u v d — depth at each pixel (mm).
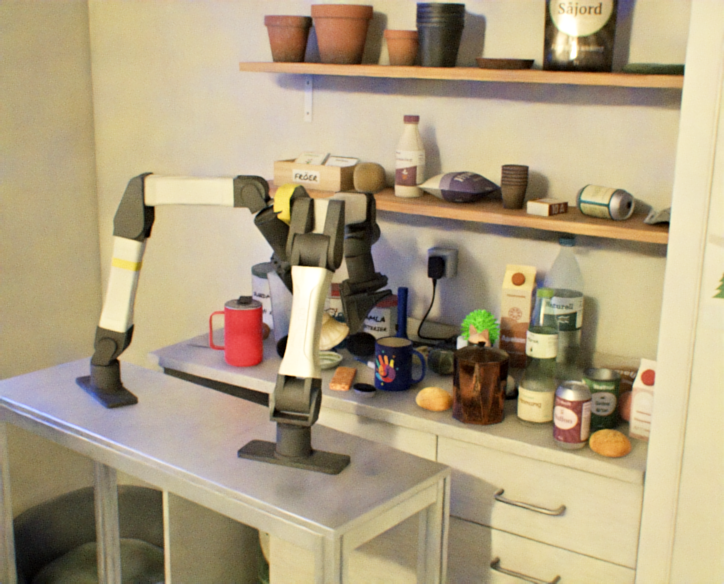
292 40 2440
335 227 1795
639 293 2259
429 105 2450
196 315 3011
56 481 3171
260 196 1978
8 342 2931
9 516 2230
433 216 2506
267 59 2684
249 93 2739
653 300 2245
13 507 3040
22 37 2814
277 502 1642
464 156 2427
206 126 2844
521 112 2325
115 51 2975
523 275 2288
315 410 1780
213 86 2801
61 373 2253
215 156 2848
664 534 1707
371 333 2515
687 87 1541
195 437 1905
